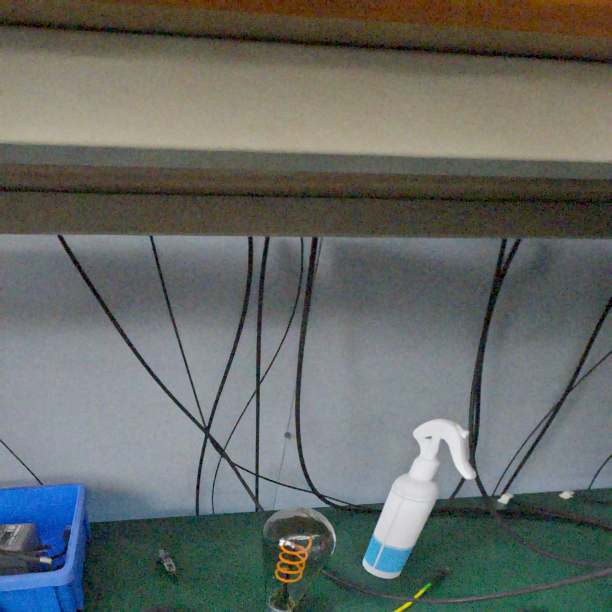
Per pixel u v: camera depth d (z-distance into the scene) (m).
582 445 0.632
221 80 0.115
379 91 0.120
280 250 0.415
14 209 0.289
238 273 0.423
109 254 0.399
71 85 0.112
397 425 0.565
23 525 0.391
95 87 0.112
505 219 0.332
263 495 0.614
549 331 0.507
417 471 0.369
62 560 0.466
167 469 0.563
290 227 0.316
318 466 0.593
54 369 0.460
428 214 0.322
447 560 0.467
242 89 0.116
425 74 0.119
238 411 0.522
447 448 0.602
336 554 0.478
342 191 0.292
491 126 0.129
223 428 0.534
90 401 0.489
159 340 0.455
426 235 0.335
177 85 0.114
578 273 0.467
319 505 0.641
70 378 0.469
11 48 0.106
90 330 0.439
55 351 0.448
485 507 0.578
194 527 0.534
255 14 0.102
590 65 0.123
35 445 0.516
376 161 0.136
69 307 0.423
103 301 0.383
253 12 0.101
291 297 0.444
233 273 0.422
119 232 0.307
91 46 0.108
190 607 0.400
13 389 0.468
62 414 0.495
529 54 0.120
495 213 0.328
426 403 0.549
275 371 0.494
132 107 0.116
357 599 0.409
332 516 0.557
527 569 0.451
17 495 0.481
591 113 0.130
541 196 0.312
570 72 0.123
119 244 0.394
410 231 0.328
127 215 0.299
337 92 0.119
